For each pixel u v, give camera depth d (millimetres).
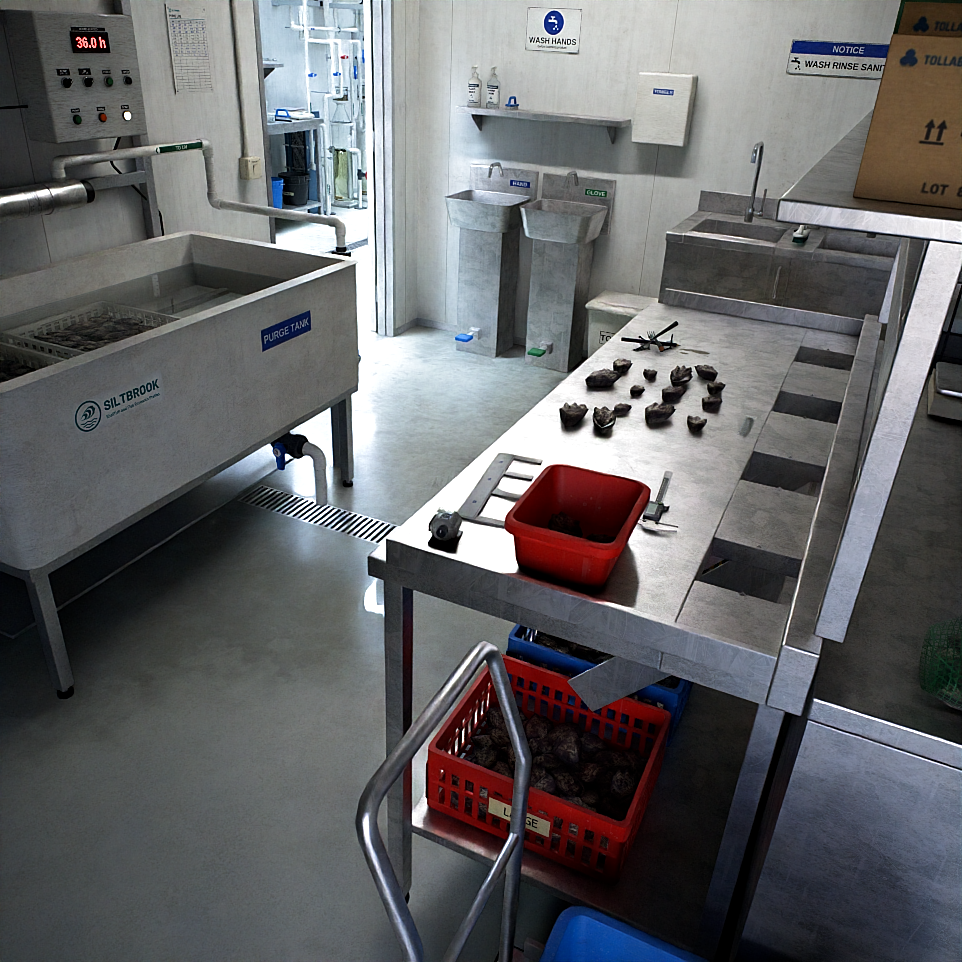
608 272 4662
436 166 4840
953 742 1070
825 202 891
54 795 2027
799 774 1191
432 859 1917
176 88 3163
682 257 3842
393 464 3628
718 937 1423
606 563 1287
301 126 7331
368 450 3736
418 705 2349
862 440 1876
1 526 2018
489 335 4807
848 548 1063
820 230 3981
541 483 1431
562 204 4546
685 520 1530
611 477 1453
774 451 1805
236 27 3341
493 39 4407
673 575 1372
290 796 2055
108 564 2688
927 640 1250
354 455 3687
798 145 4001
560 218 4254
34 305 2734
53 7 2655
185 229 3381
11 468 1940
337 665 2481
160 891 1818
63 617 2621
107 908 1778
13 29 2478
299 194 7605
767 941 1355
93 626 2589
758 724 1206
